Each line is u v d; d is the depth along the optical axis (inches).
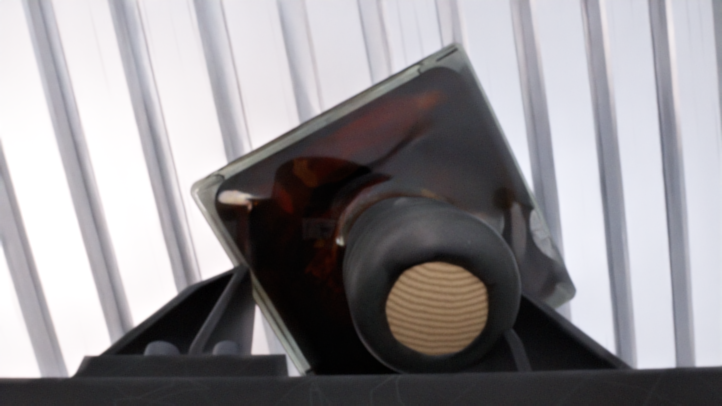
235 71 7.38
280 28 7.34
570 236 8.38
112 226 7.44
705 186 8.56
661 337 8.88
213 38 7.69
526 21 8.04
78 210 7.39
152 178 7.46
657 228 8.56
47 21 7.36
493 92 7.87
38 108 7.08
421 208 3.34
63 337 7.59
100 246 7.92
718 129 8.44
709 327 8.98
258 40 7.33
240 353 2.26
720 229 8.72
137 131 7.30
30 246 7.36
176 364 2.16
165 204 7.79
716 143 8.47
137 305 7.66
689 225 8.63
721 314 8.97
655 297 8.75
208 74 7.31
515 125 7.99
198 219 7.59
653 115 8.25
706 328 8.97
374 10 7.92
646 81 8.15
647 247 8.59
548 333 4.01
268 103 7.47
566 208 8.29
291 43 7.84
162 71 7.22
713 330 9.00
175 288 7.69
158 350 2.22
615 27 7.96
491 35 7.73
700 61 8.22
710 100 8.34
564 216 8.31
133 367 2.14
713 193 8.60
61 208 7.32
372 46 8.00
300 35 7.84
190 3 7.14
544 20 7.80
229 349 2.24
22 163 7.16
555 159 8.15
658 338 8.87
